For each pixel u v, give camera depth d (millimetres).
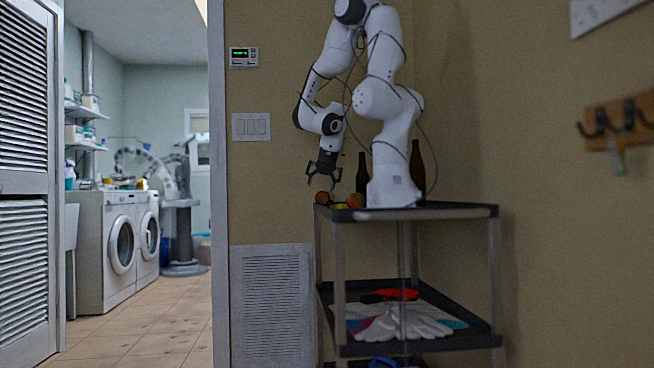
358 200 1546
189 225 4832
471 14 1326
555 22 921
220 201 1792
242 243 1811
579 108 852
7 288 2033
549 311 964
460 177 1436
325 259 1848
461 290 1448
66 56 4152
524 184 1054
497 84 1175
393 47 1226
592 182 821
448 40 1514
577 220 865
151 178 5617
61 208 2497
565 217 902
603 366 803
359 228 1868
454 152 1482
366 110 1186
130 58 5409
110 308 3311
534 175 1011
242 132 1815
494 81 1192
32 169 2267
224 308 1780
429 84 1719
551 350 960
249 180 1822
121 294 3537
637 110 634
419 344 1047
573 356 886
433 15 1657
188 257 4804
